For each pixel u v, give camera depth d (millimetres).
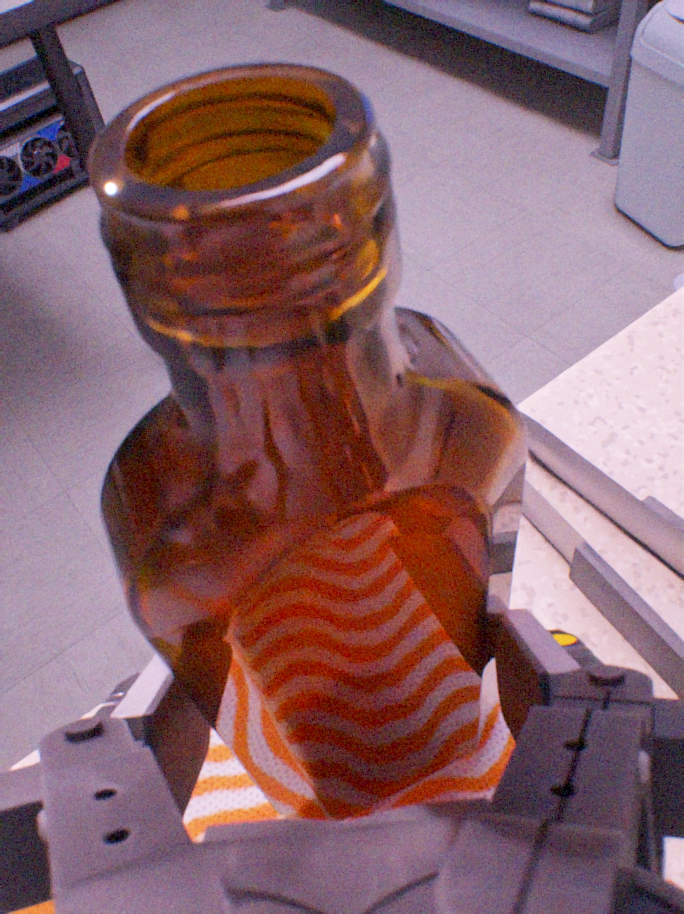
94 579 1302
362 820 81
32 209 2072
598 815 65
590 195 1801
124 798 77
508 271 1668
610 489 211
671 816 99
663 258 1631
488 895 53
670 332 264
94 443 1501
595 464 234
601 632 200
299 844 76
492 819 62
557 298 1595
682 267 1607
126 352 1658
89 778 82
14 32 996
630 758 74
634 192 1654
